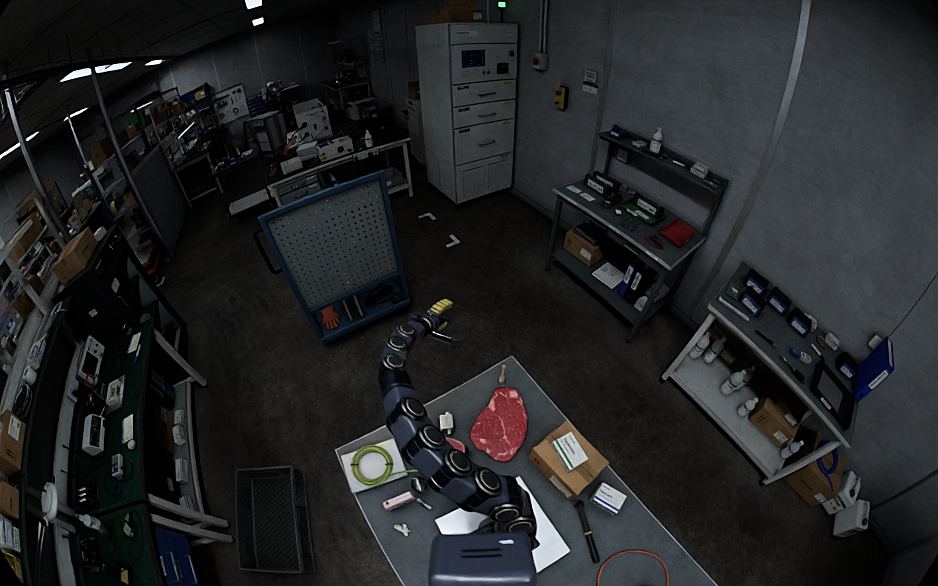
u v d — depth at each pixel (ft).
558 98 7.803
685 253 5.443
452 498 1.358
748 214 4.857
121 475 2.224
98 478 2.008
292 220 4.822
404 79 15.698
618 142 6.337
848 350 3.260
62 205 10.736
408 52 13.975
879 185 2.060
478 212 11.061
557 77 7.661
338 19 21.507
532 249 9.565
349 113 21.000
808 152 3.203
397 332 2.124
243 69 20.261
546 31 6.985
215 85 19.476
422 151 12.948
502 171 11.003
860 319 2.946
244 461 4.944
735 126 4.345
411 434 1.448
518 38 8.007
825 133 2.739
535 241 9.844
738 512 3.799
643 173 6.856
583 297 8.137
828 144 2.769
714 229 5.732
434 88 8.802
